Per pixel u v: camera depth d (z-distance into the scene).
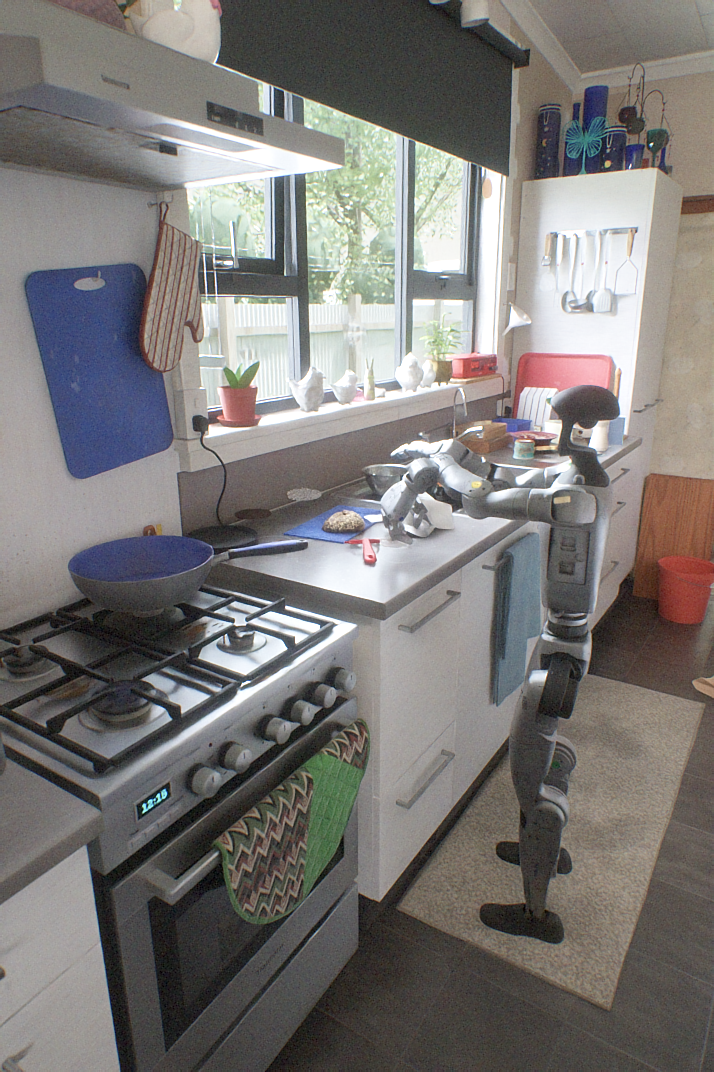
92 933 0.921
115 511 1.580
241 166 1.257
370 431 2.401
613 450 2.840
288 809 1.151
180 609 1.466
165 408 1.633
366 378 2.352
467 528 1.844
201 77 1.203
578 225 3.063
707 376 3.481
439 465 1.562
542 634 1.621
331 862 1.436
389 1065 1.452
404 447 1.879
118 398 1.520
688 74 3.208
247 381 1.851
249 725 1.147
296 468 2.090
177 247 1.528
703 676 2.974
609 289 3.036
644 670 3.027
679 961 1.678
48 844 0.809
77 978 0.911
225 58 1.590
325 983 1.497
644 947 1.716
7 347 1.314
